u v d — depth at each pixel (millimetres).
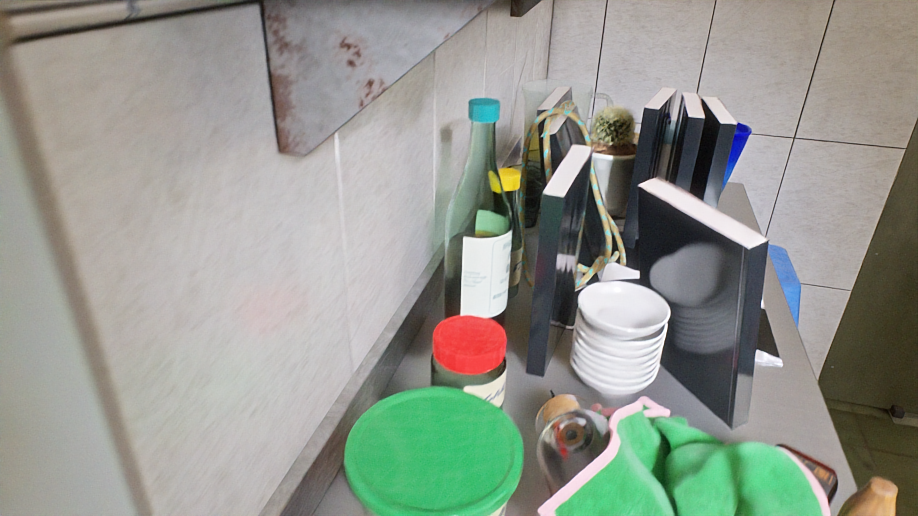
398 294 670
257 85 356
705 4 1456
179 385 327
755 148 1571
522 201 875
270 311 408
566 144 778
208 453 363
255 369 401
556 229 568
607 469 424
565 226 593
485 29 880
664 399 629
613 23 1527
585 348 608
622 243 909
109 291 270
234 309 367
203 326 340
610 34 1540
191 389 338
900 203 1578
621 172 981
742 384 563
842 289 1678
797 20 1422
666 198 563
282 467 459
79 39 237
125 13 252
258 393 409
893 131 1472
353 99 358
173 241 306
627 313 629
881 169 1516
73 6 229
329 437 503
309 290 460
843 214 1587
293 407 463
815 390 648
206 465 362
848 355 1800
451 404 487
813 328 1747
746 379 561
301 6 341
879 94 1445
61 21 225
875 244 1640
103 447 279
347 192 500
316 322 480
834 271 1659
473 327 577
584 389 639
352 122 490
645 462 510
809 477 486
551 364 674
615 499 418
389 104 562
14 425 233
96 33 245
